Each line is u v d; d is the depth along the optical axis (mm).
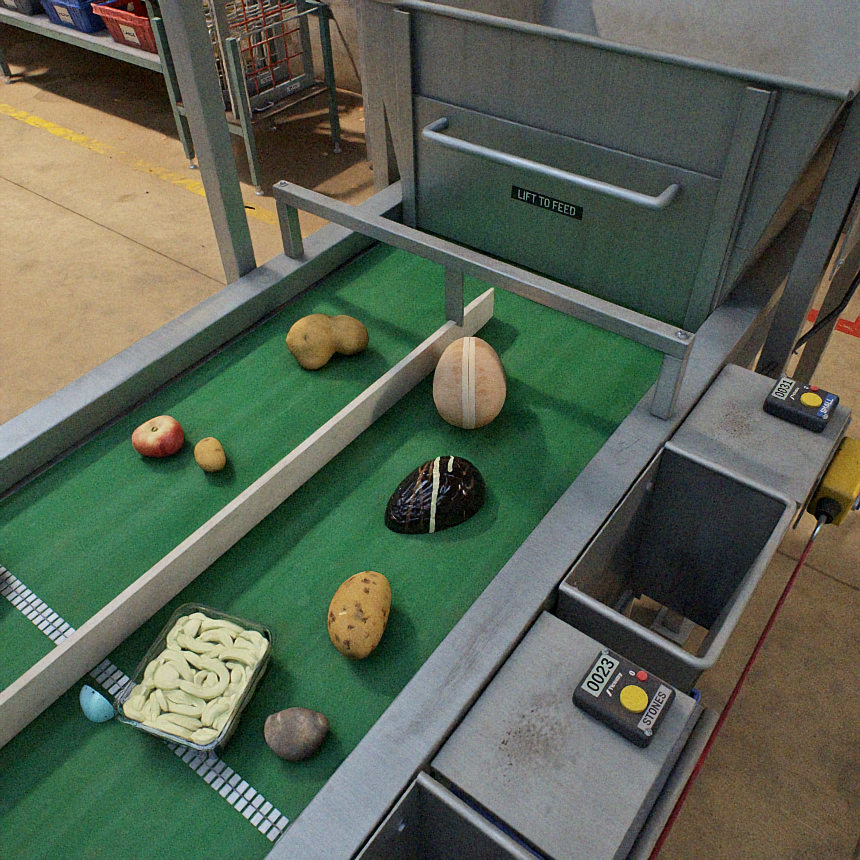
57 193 3321
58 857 675
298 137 3672
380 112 1385
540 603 792
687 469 945
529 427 1047
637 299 1215
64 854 677
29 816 701
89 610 855
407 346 1180
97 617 784
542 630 783
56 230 3096
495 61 1135
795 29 1357
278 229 3061
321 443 972
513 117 1172
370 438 1039
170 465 1011
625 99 1048
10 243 3031
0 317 2676
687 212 1078
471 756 693
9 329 2625
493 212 1292
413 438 1037
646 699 697
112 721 763
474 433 1041
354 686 784
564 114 1116
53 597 868
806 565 1868
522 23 1071
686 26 1449
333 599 802
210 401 1099
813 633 1737
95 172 3457
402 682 786
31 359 2505
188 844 681
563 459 1003
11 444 974
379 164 1461
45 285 2813
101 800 709
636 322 922
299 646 818
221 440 1042
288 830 641
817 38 1340
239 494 972
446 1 1366
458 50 1163
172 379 1145
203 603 858
